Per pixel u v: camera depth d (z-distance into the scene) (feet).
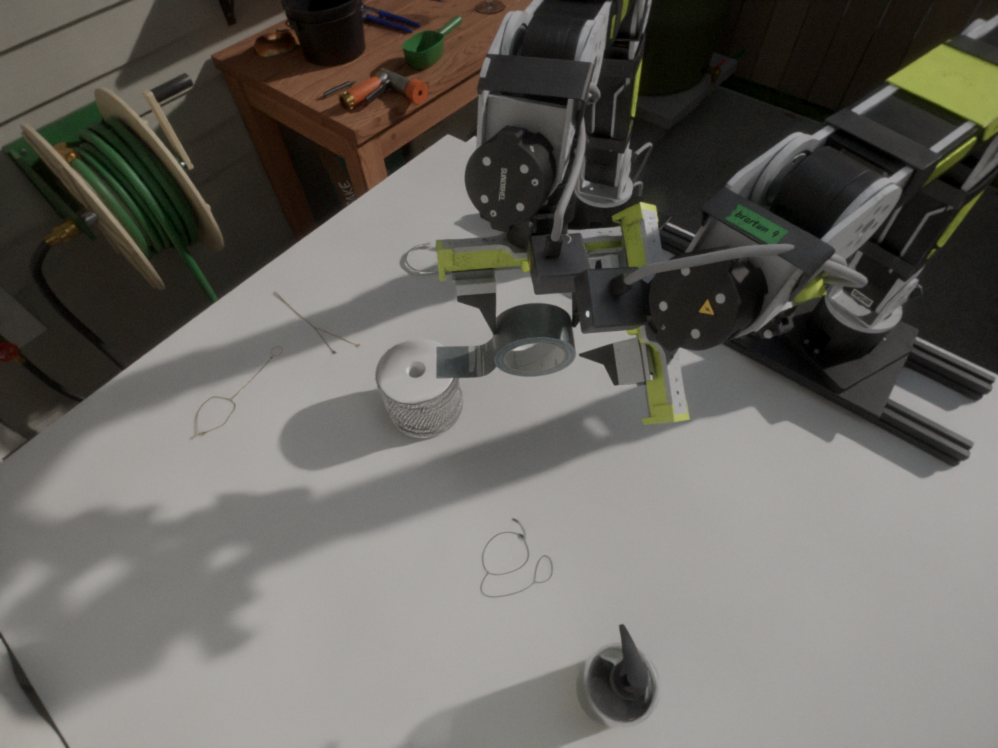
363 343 2.842
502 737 1.846
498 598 2.105
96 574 2.218
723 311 1.062
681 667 1.941
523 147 1.217
